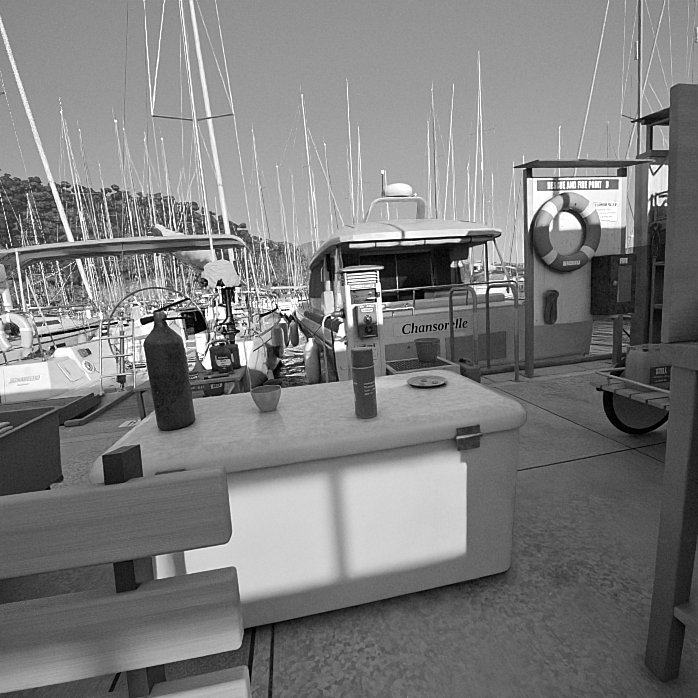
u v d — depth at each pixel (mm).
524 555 1245
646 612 983
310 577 1019
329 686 871
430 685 854
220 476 338
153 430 1068
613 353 3724
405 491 1022
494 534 1107
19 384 4336
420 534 1058
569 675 844
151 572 361
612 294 3310
